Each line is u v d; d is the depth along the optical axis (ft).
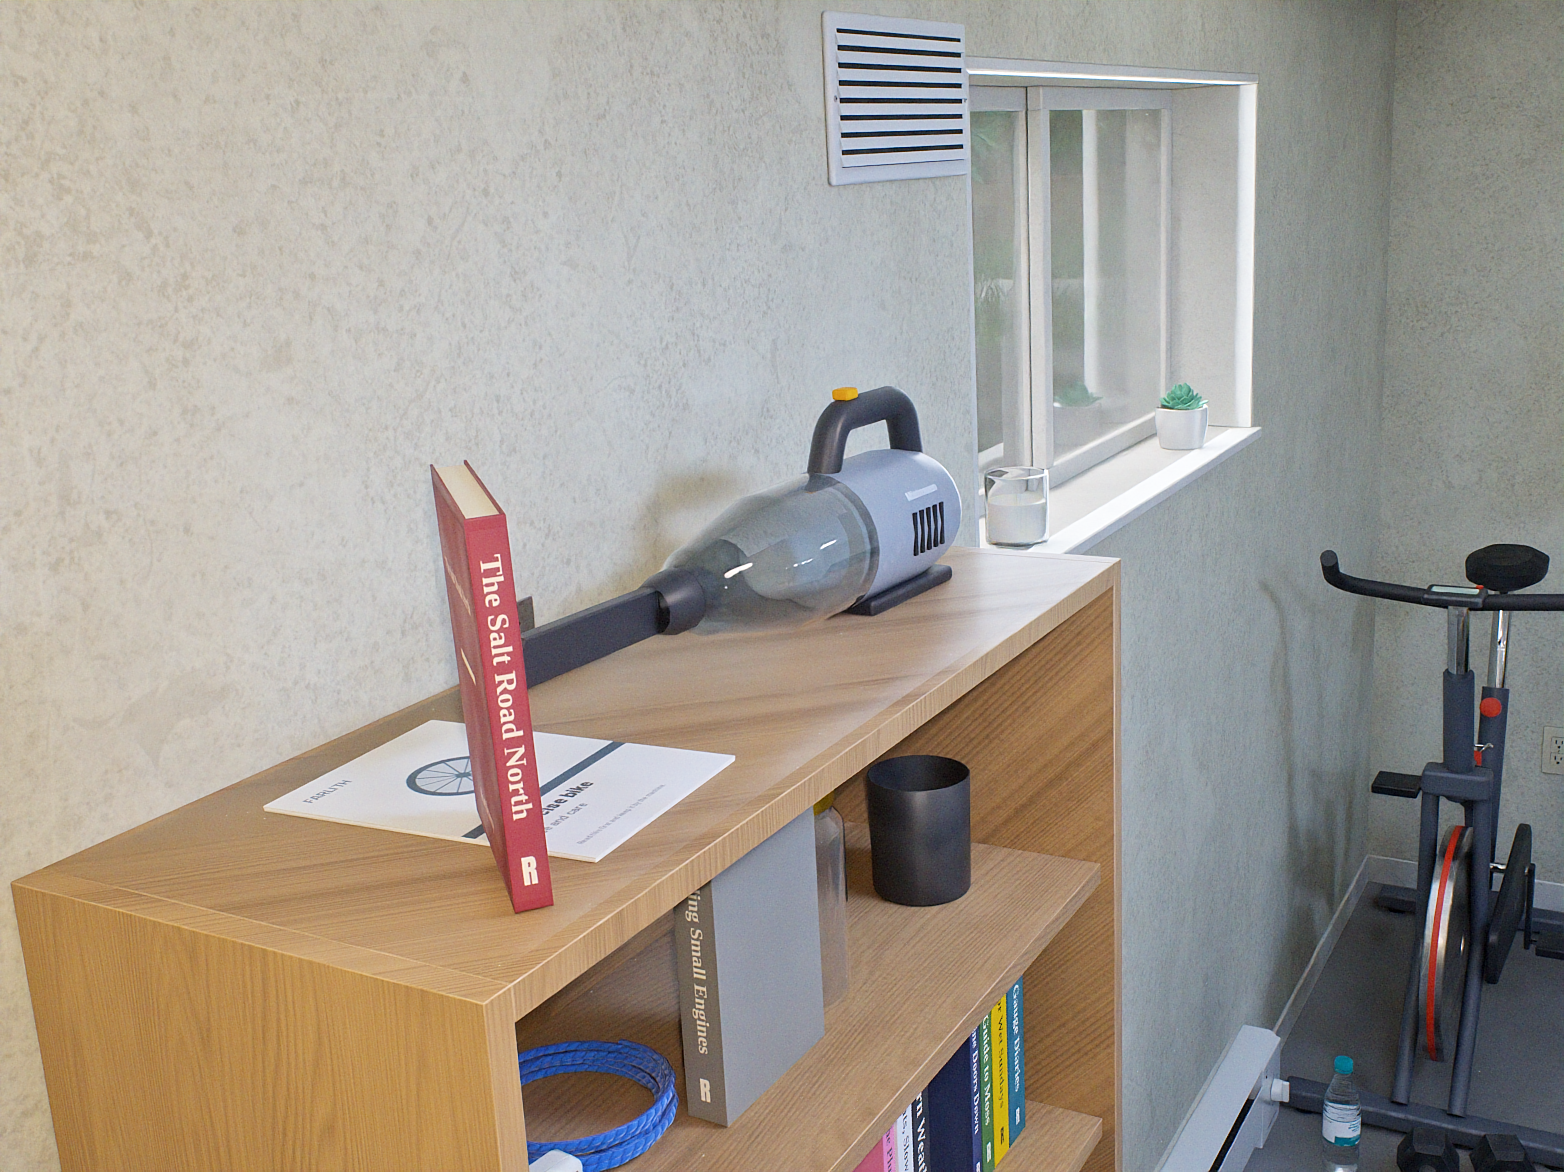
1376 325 12.348
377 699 3.435
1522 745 12.892
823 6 4.821
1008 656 3.782
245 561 3.100
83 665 2.811
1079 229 24.959
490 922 2.473
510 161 3.669
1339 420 11.467
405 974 2.325
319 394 3.230
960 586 4.229
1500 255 12.150
